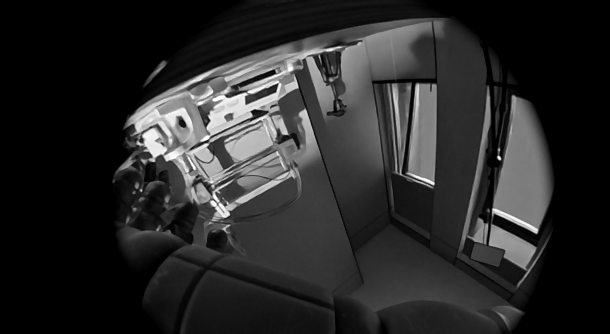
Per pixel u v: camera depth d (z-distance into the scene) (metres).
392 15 0.130
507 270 1.544
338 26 0.114
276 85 0.402
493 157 0.927
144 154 0.723
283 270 1.446
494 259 1.300
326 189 1.356
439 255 2.200
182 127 0.161
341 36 0.159
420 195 2.068
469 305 1.708
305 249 1.483
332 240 1.612
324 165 1.265
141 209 0.086
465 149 1.302
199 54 0.084
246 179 1.029
